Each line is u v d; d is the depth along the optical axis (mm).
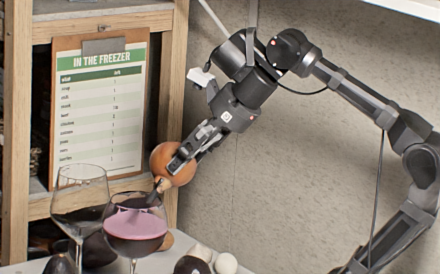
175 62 2651
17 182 2492
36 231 3042
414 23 2174
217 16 2602
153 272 2423
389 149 2263
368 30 2263
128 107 2594
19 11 2387
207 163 2699
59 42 2449
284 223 2524
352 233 2371
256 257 2611
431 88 2164
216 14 2603
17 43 2404
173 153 2087
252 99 2026
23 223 2529
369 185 2316
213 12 2610
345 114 2340
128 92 2583
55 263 2188
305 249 2484
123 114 2591
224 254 2422
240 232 2642
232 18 2564
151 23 2589
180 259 2313
